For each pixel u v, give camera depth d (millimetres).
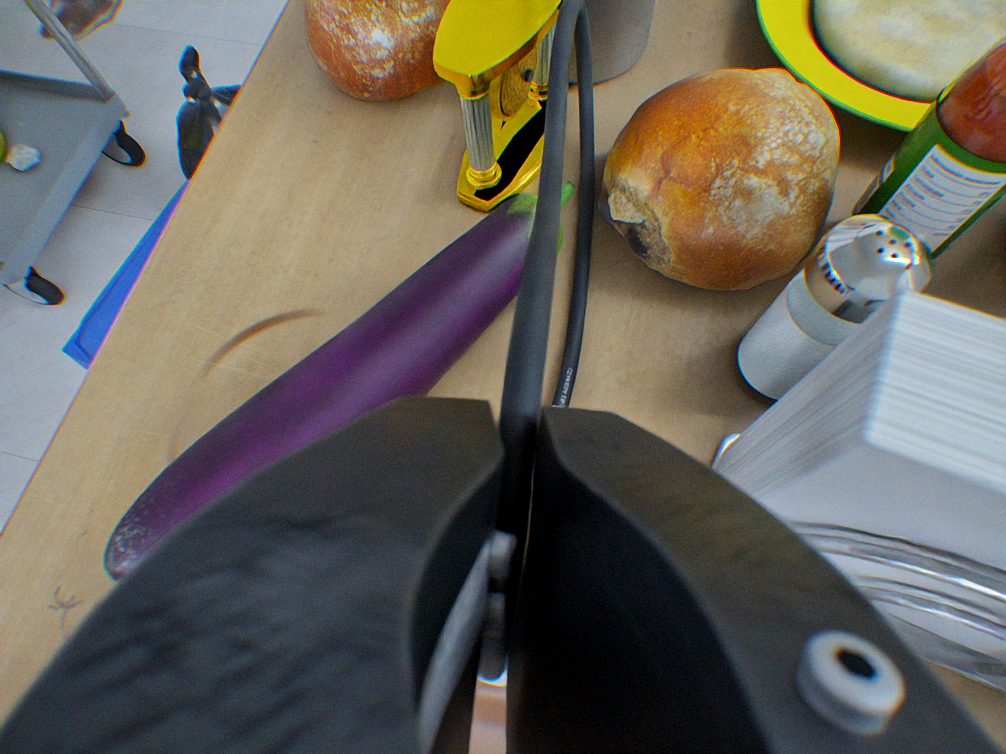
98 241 1214
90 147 1099
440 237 287
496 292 236
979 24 294
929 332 119
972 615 162
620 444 82
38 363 1117
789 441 155
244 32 1420
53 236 1224
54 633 228
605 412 95
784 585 53
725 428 246
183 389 264
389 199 297
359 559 50
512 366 104
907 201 226
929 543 141
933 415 113
